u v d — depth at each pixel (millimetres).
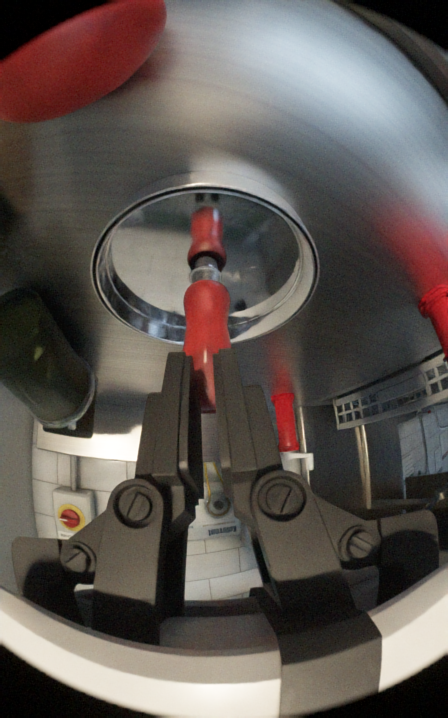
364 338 240
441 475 539
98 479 425
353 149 58
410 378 407
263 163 71
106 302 124
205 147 63
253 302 161
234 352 64
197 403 71
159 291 142
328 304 175
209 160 69
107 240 88
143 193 70
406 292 154
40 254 95
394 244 108
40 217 72
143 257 113
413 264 122
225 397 50
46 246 91
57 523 278
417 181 62
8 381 100
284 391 457
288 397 470
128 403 499
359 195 81
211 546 441
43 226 78
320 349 263
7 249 80
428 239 96
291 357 281
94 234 95
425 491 585
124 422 498
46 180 55
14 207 58
